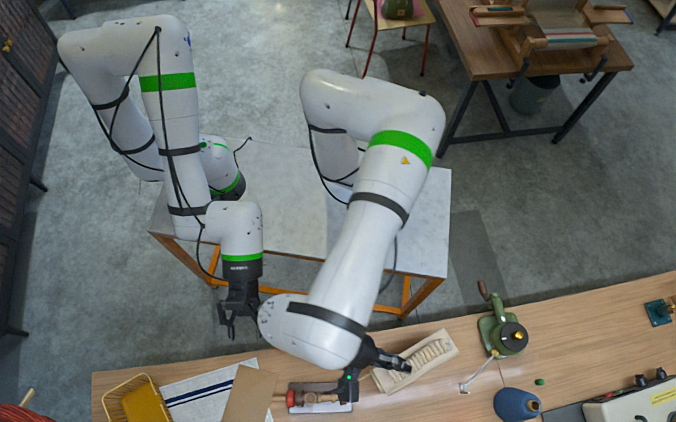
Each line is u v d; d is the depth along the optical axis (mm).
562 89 2658
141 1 2990
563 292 2036
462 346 1092
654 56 2870
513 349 1003
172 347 1884
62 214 2175
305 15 2914
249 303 976
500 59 1741
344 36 2821
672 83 2748
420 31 2863
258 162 1398
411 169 659
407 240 1281
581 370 1063
